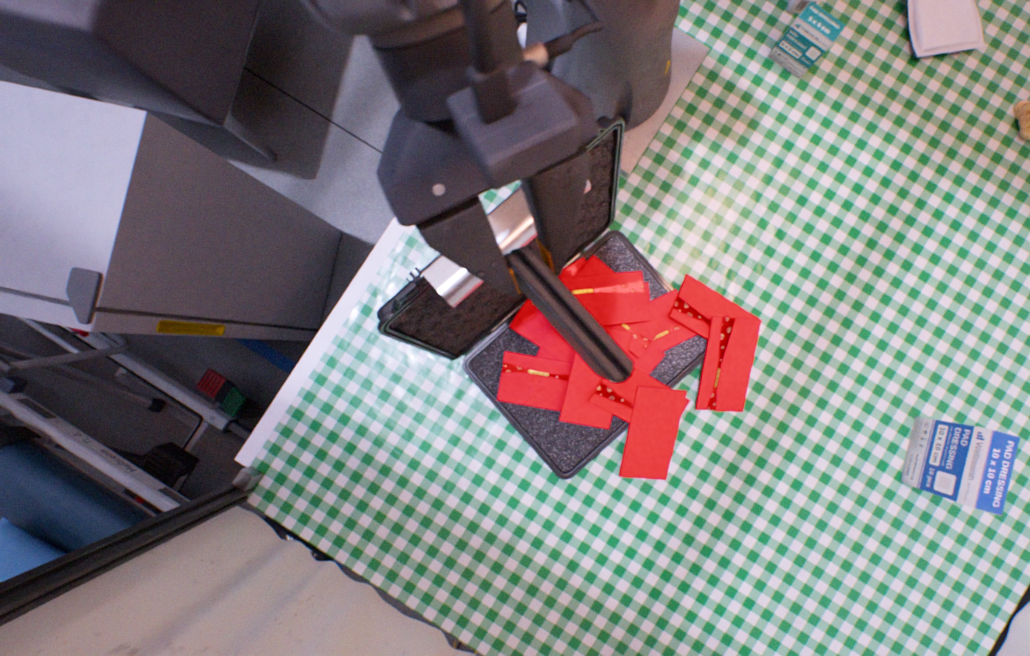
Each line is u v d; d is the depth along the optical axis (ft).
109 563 1.722
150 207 2.945
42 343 5.530
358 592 2.427
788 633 2.515
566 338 1.122
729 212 2.603
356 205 5.599
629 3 1.861
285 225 4.401
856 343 2.576
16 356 4.122
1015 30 2.645
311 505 2.537
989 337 2.578
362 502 2.538
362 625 2.258
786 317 2.581
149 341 5.533
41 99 2.784
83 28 3.272
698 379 2.567
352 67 5.664
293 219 4.509
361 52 5.671
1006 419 2.561
